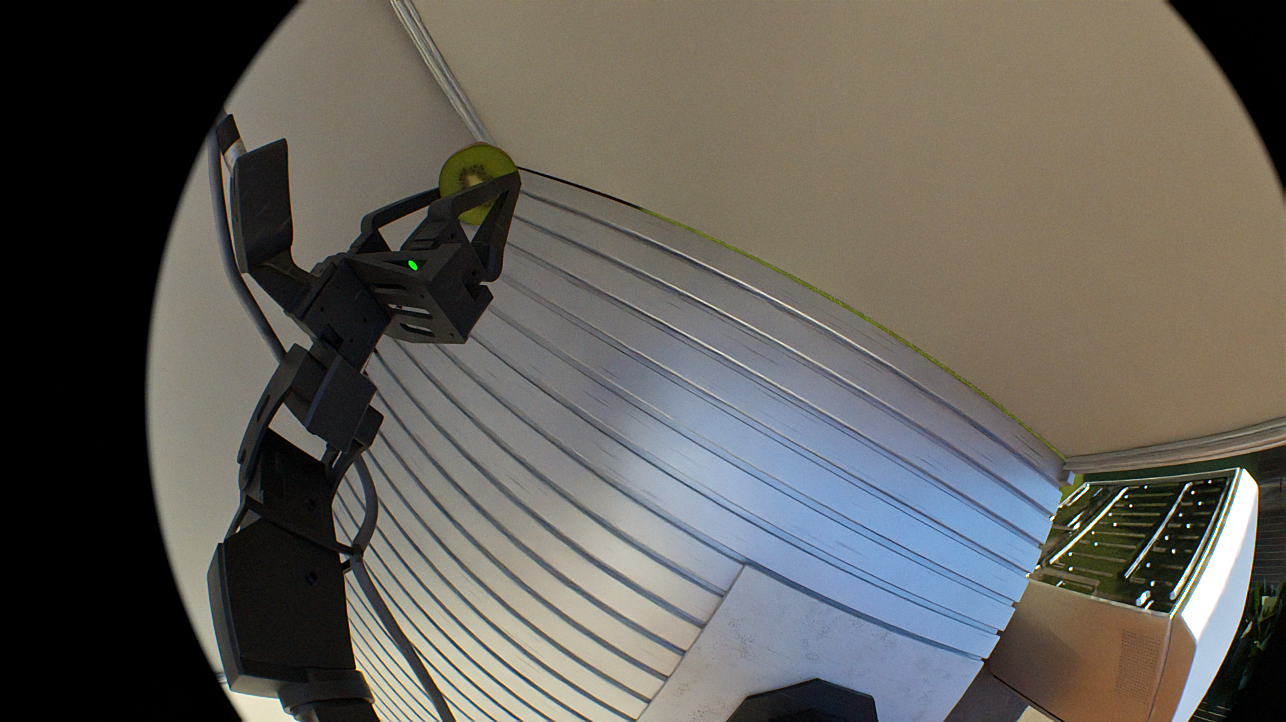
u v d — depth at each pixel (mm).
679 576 375
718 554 380
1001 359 336
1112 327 189
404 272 92
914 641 345
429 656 332
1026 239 197
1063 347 253
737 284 452
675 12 159
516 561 373
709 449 415
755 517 400
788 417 410
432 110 298
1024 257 211
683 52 197
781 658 345
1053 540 898
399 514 378
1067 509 999
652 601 369
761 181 313
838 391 416
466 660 338
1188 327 117
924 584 369
